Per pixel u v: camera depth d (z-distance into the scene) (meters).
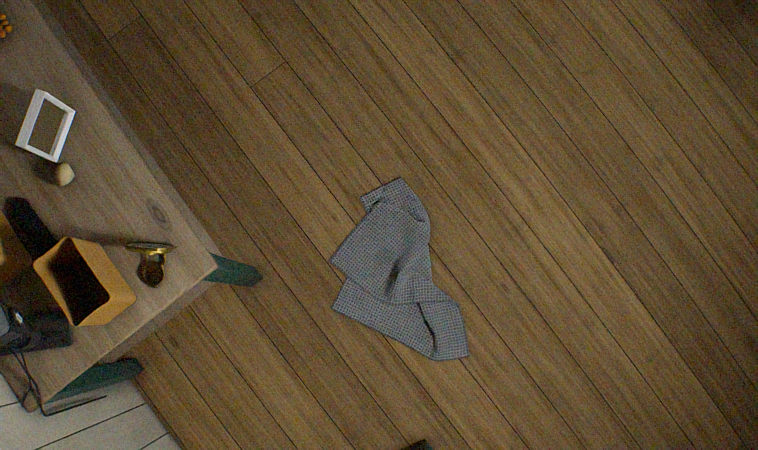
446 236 2.379
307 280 2.369
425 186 2.394
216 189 2.398
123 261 1.617
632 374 2.334
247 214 2.390
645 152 2.400
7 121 1.648
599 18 2.442
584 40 2.435
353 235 2.378
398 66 2.430
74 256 1.589
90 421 1.864
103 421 1.966
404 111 2.417
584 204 2.385
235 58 2.437
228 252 2.379
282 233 2.383
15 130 1.646
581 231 2.377
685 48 2.432
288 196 2.394
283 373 2.343
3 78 1.658
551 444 2.316
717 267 2.363
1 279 1.562
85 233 1.623
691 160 2.396
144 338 2.144
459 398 2.332
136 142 2.188
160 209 1.626
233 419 2.331
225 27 2.447
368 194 2.390
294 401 2.335
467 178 2.395
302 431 2.326
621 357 2.340
